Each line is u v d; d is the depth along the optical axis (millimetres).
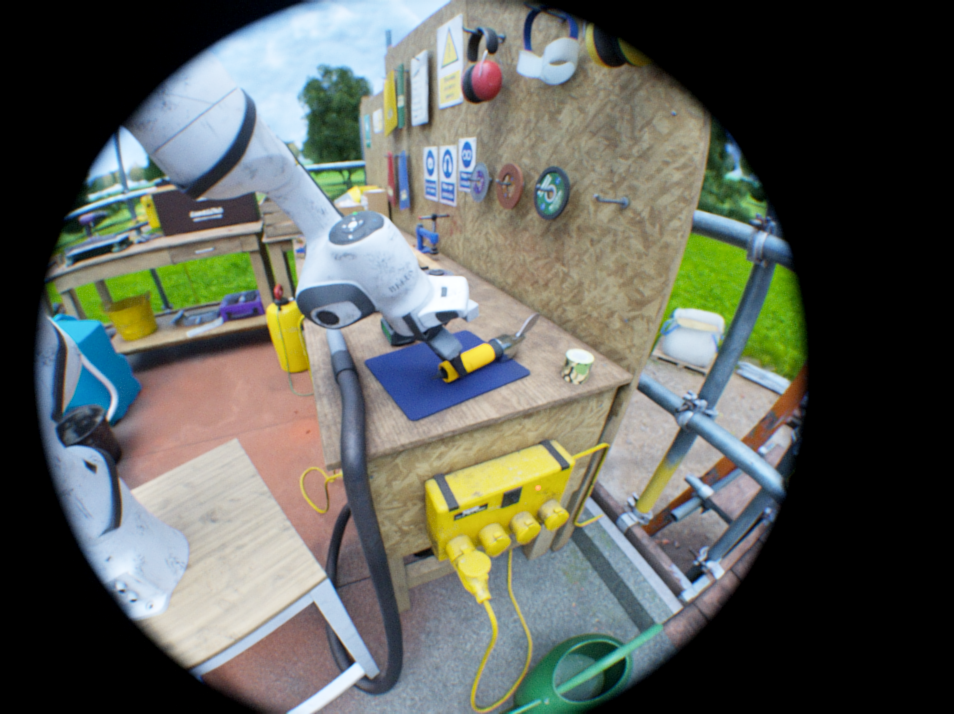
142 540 395
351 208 1985
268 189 399
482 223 1096
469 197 1135
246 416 1797
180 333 2202
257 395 1953
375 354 764
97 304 10774
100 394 1637
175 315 2477
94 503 328
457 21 894
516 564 1105
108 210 40864
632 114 516
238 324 2275
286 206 437
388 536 694
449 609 993
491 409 593
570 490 882
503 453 674
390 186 1839
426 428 558
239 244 1961
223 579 446
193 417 1795
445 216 1291
